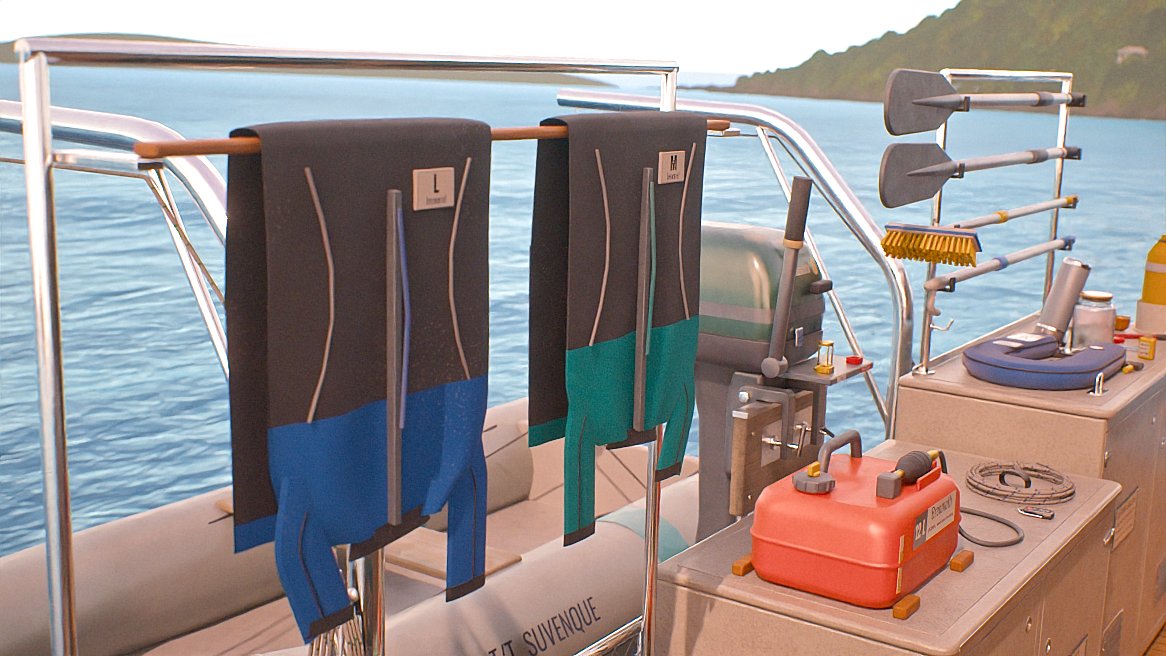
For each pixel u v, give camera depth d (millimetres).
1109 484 2971
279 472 1391
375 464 1504
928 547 2323
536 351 1813
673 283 1974
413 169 1486
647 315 1919
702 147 2010
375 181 1440
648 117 1881
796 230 2689
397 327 1485
